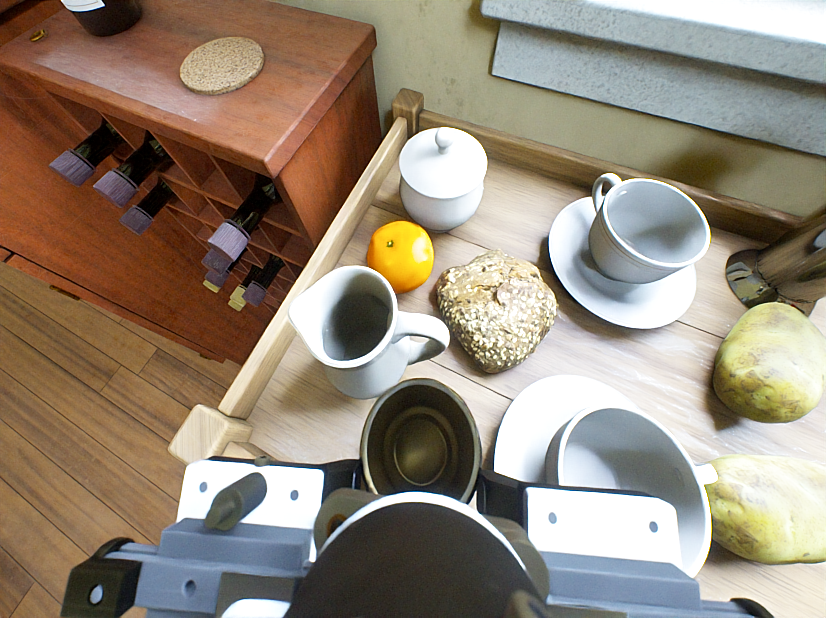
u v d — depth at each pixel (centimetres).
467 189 26.6
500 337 24.5
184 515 8.5
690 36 24.6
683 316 28.2
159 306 72.9
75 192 52.3
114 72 34.8
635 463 20.9
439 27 35.9
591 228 27.6
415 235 27.2
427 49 38.5
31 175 46.9
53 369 111.0
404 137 38.4
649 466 20.1
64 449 99.4
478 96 40.2
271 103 31.2
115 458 97.7
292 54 34.9
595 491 8.8
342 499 6.8
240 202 43.8
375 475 18.2
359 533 5.2
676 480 18.3
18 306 122.7
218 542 7.6
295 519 8.4
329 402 26.2
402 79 43.1
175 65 34.9
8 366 112.1
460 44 36.4
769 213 29.3
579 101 35.5
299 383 27.0
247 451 22.4
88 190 53.8
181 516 8.5
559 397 24.1
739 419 24.4
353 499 6.8
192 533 7.7
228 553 7.5
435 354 22.3
